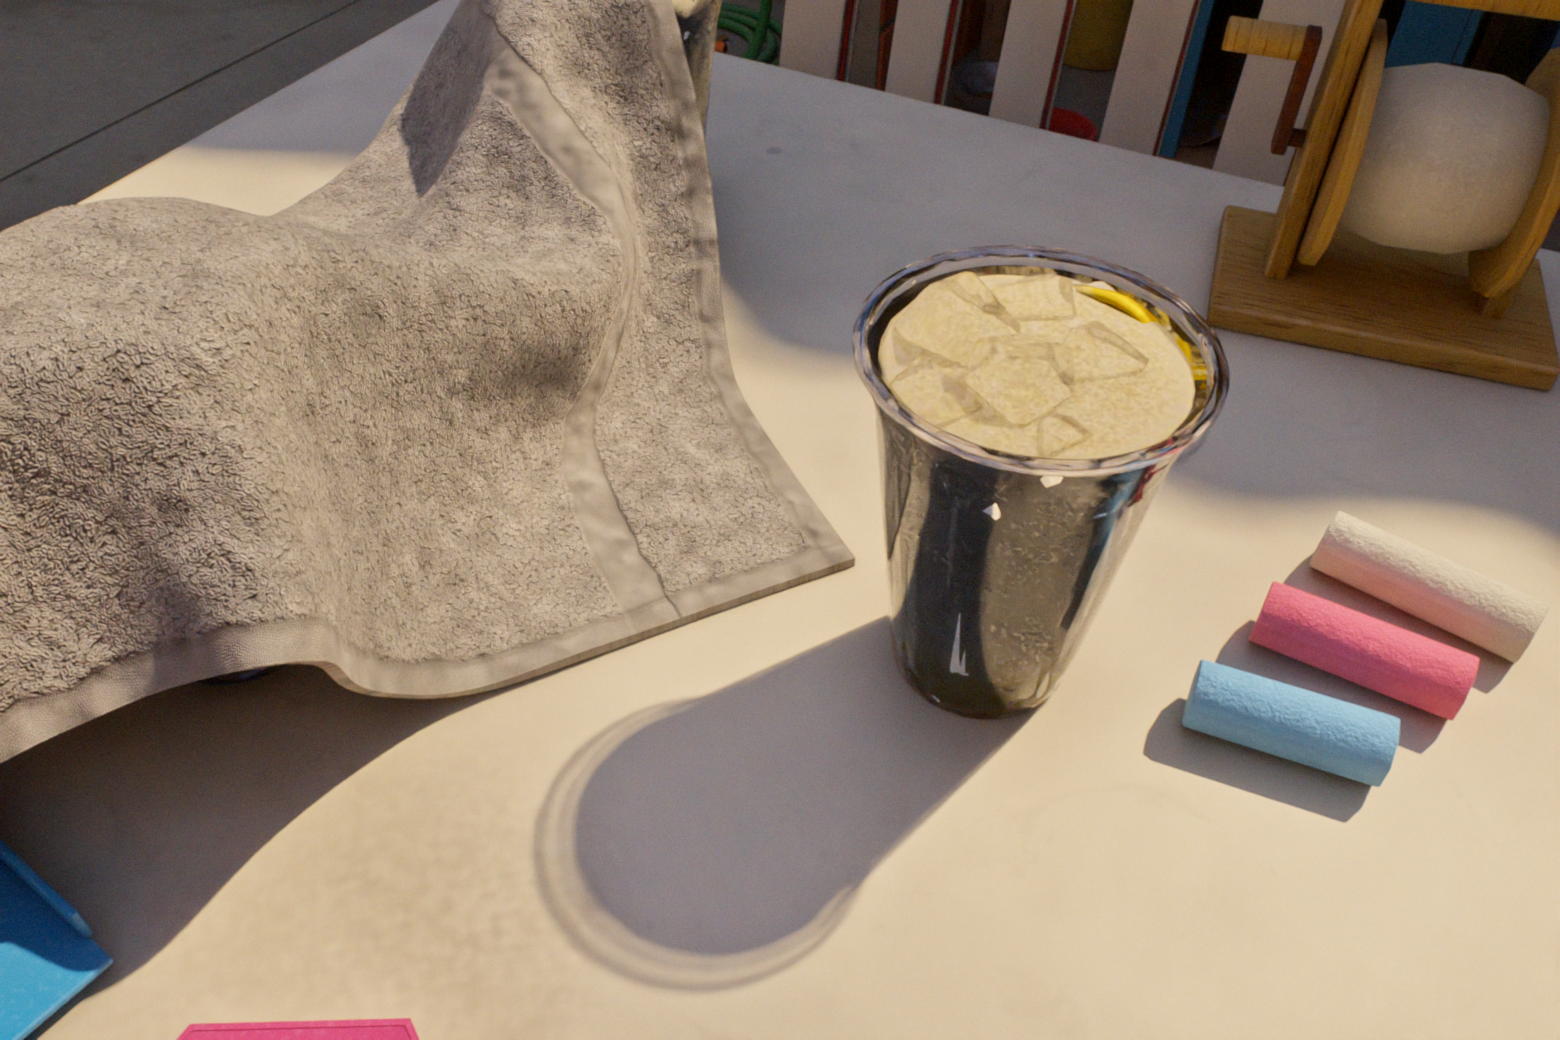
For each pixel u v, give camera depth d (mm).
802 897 351
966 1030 325
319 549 329
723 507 456
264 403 318
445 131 499
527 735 388
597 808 370
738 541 445
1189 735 393
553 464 454
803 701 400
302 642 306
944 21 762
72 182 1977
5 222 1889
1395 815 374
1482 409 513
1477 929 348
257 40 2360
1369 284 556
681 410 493
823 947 340
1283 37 499
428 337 387
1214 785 380
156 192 614
